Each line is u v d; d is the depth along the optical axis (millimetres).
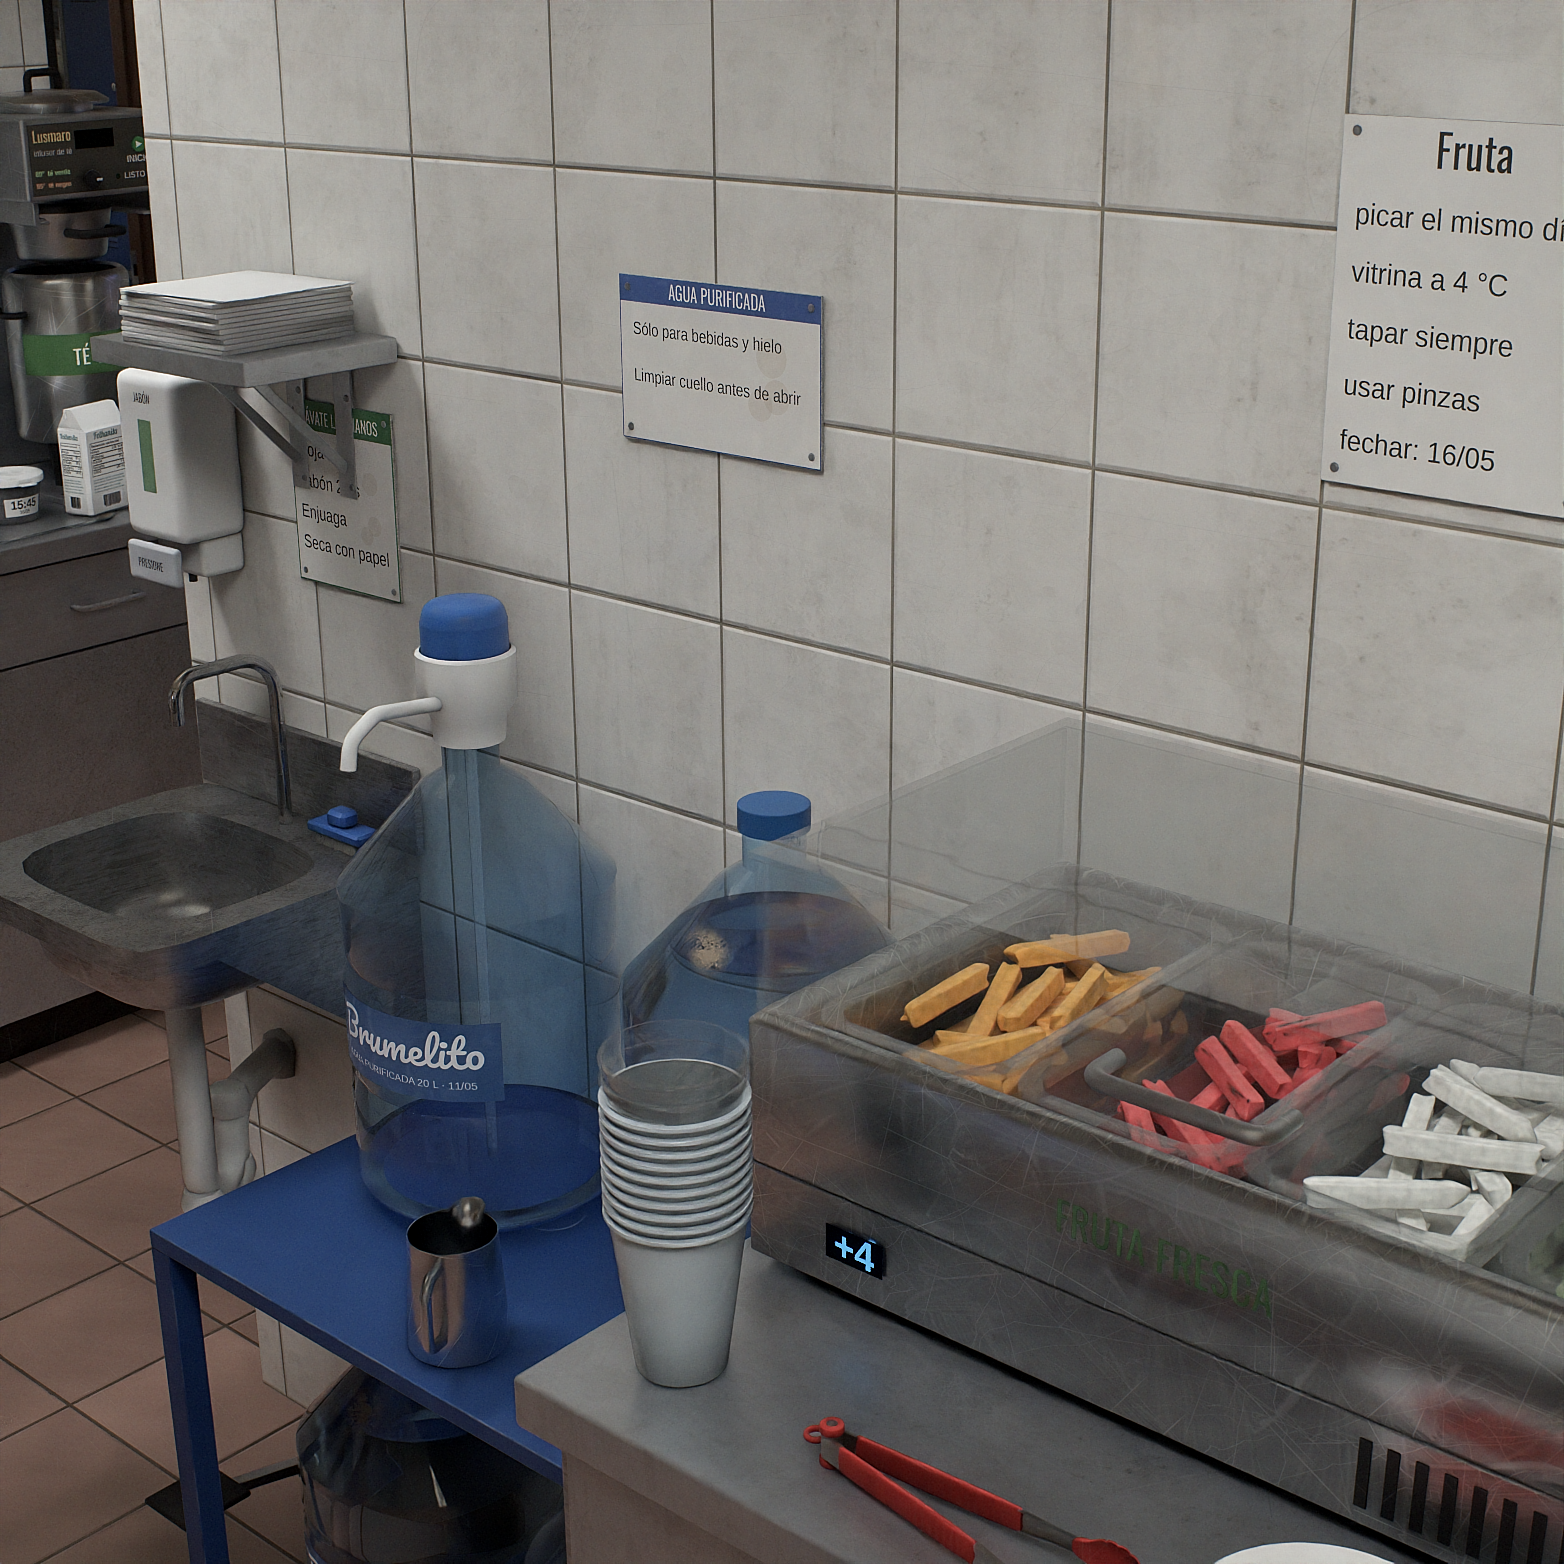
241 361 2208
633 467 2166
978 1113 1478
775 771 2147
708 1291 1491
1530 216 1539
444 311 2282
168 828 2659
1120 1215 1422
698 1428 1480
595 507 2213
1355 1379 1336
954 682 1979
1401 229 1602
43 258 3921
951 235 1859
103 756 3900
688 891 2268
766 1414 1494
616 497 2191
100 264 4077
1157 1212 1402
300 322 2299
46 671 3780
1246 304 1702
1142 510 1809
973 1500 1384
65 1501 2834
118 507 3903
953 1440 1467
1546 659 1619
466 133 2196
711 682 2172
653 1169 1447
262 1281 2163
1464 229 1572
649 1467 1462
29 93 3852
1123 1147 1415
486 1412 1968
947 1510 1401
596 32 2054
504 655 2139
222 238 2487
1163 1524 1386
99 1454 2925
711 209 2019
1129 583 1835
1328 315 1661
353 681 2537
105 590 3832
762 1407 1502
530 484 2265
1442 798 1702
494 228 2205
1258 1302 1368
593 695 2285
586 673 2283
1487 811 1680
